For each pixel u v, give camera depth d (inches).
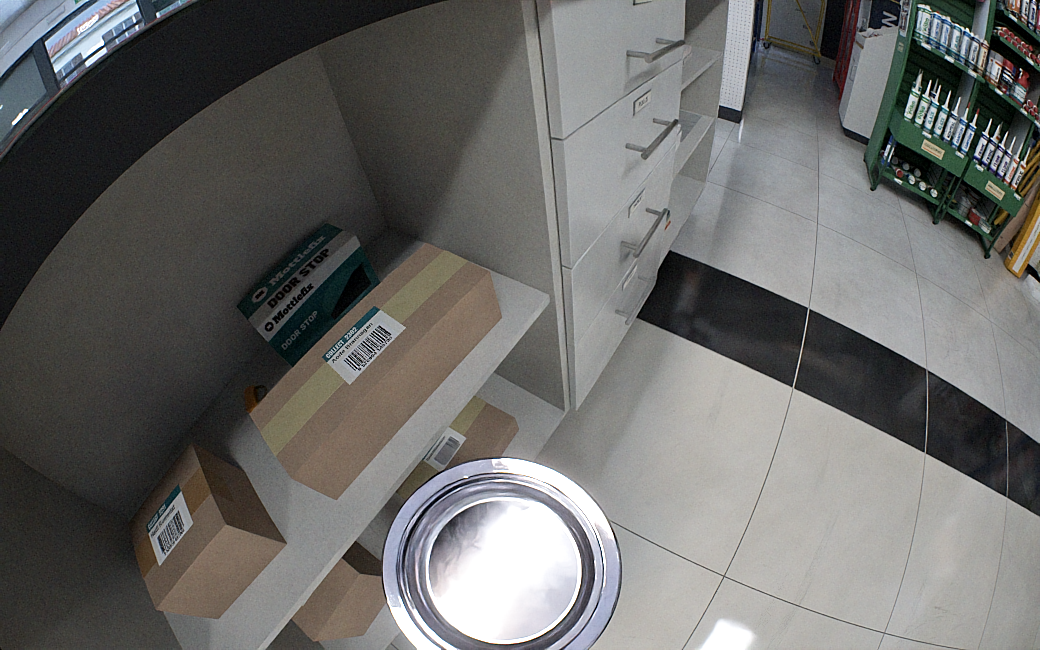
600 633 10.45
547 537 14.20
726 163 70.33
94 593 6.73
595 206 21.48
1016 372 28.88
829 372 39.15
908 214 56.89
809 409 36.84
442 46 14.12
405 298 19.49
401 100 18.24
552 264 21.61
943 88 41.40
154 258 14.92
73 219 2.75
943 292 42.93
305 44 5.12
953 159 40.85
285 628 21.46
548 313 25.58
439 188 22.41
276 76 16.96
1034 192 28.65
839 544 26.53
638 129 22.49
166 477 12.78
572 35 12.84
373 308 19.31
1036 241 31.57
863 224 55.62
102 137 2.74
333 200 25.08
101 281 12.00
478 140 17.59
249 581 13.38
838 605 22.38
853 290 46.38
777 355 41.98
